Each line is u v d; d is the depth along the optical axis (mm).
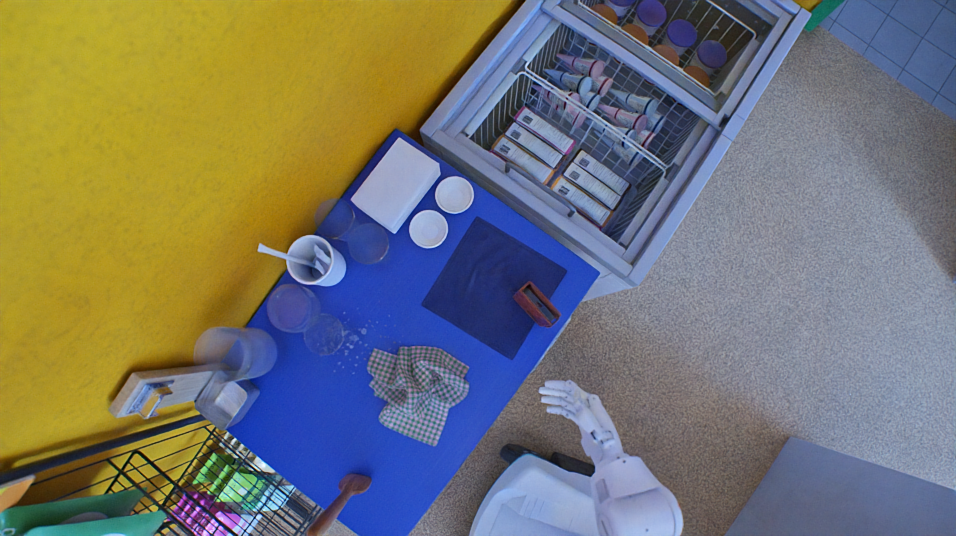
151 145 489
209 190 628
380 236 1016
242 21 490
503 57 1137
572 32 1519
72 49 353
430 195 1024
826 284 1894
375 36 741
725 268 1905
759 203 1930
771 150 1953
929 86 1977
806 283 1895
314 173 865
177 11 413
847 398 1846
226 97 545
